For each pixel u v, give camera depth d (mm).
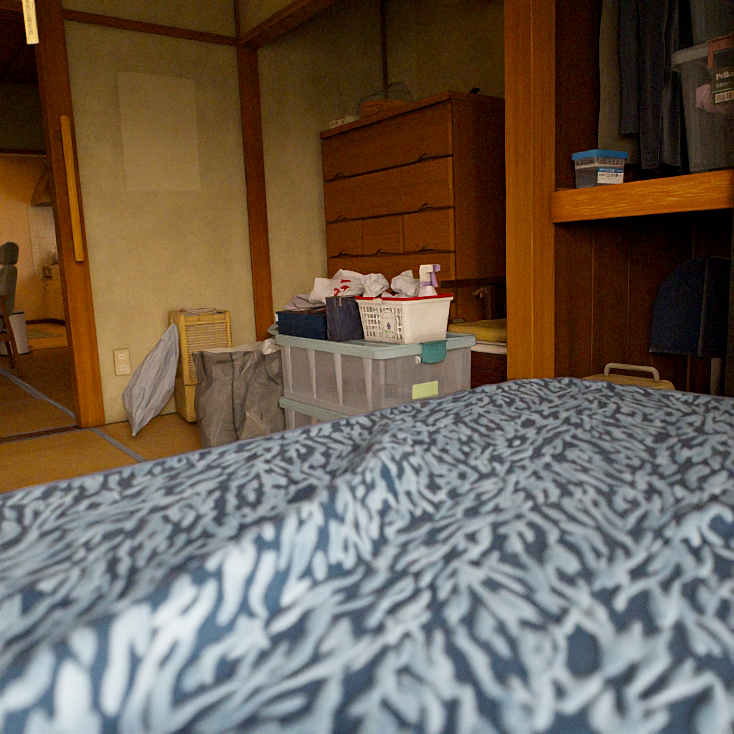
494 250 3336
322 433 1013
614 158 2237
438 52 3802
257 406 2657
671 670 412
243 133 3673
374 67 4140
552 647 441
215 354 2579
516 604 497
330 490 639
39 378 4998
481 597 509
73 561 603
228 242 3700
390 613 492
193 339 3283
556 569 549
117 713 380
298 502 725
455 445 919
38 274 10367
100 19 3193
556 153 2227
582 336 2409
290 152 3865
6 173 9980
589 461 825
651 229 2591
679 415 1030
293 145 3872
